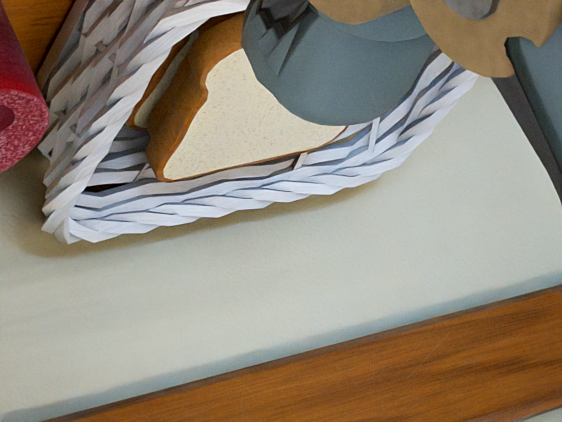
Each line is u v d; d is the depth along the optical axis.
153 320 0.754
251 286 0.788
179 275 0.773
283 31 0.140
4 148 0.593
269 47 0.142
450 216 0.869
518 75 0.102
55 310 0.734
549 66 0.101
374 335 0.788
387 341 0.785
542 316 0.838
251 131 0.723
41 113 0.580
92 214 0.735
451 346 0.801
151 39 0.610
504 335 0.820
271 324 0.781
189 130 0.695
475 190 0.888
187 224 0.791
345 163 0.814
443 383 0.787
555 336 0.834
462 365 0.798
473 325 0.814
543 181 0.914
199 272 0.779
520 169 0.911
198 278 0.777
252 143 0.735
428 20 0.108
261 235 0.807
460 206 0.876
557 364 0.825
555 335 0.835
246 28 0.145
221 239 0.795
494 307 0.828
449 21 0.107
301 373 0.754
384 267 0.831
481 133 0.913
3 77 0.558
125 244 0.769
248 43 0.145
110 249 0.764
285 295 0.794
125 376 0.732
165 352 0.747
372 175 0.817
